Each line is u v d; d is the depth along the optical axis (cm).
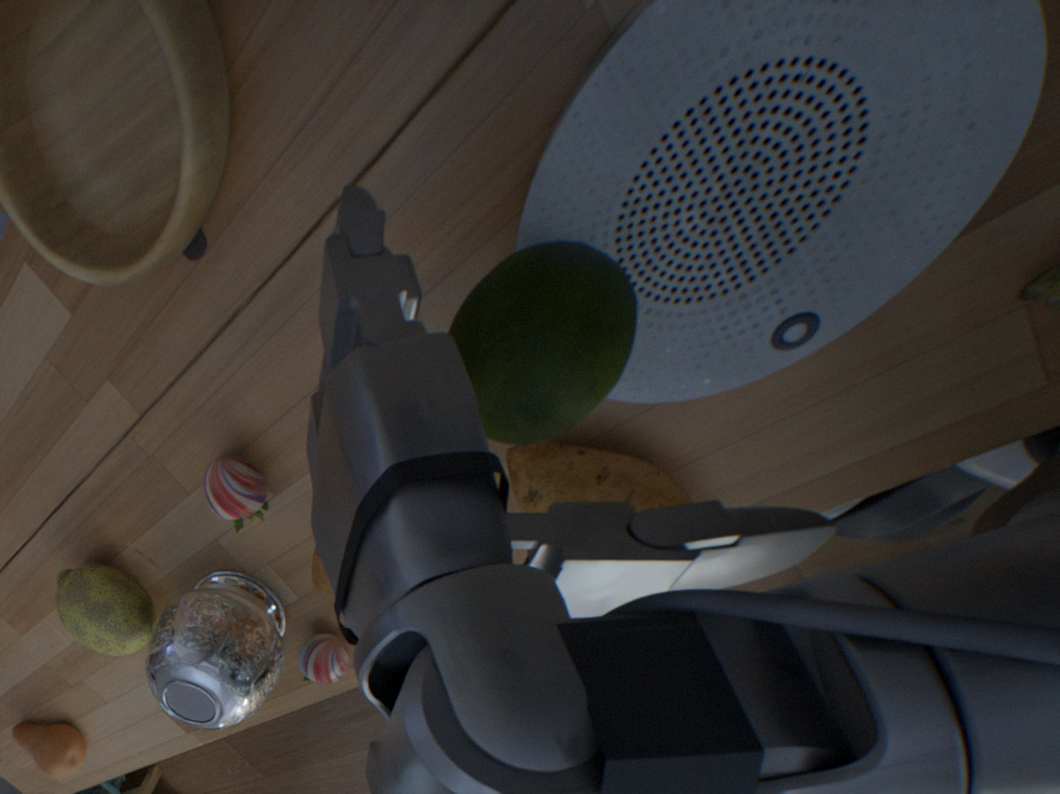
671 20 23.3
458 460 17.2
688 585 20.1
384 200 32.7
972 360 29.7
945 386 30.5
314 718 205.9
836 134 23.8
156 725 75.8
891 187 24.3
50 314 43.6
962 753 13.1
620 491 34.7
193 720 52.7
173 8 27.2
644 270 27.9
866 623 13.2
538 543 19.2
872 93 23.0
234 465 43.3
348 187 23.9
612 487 34.8
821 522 18.9
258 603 53.7
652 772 14.3
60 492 55.0
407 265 21.4
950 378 30.3
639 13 24.0
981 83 22.1
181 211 31.6
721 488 36.4
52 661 74.2
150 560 56.9
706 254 27.0
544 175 27.0
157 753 80.3
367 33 28.9
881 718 13.4
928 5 21.4
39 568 63.2
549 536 19.1
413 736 15.9
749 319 27.9
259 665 49.7
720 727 14.4
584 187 26.8
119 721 78.2
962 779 13.3
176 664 49.0
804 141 24.2
